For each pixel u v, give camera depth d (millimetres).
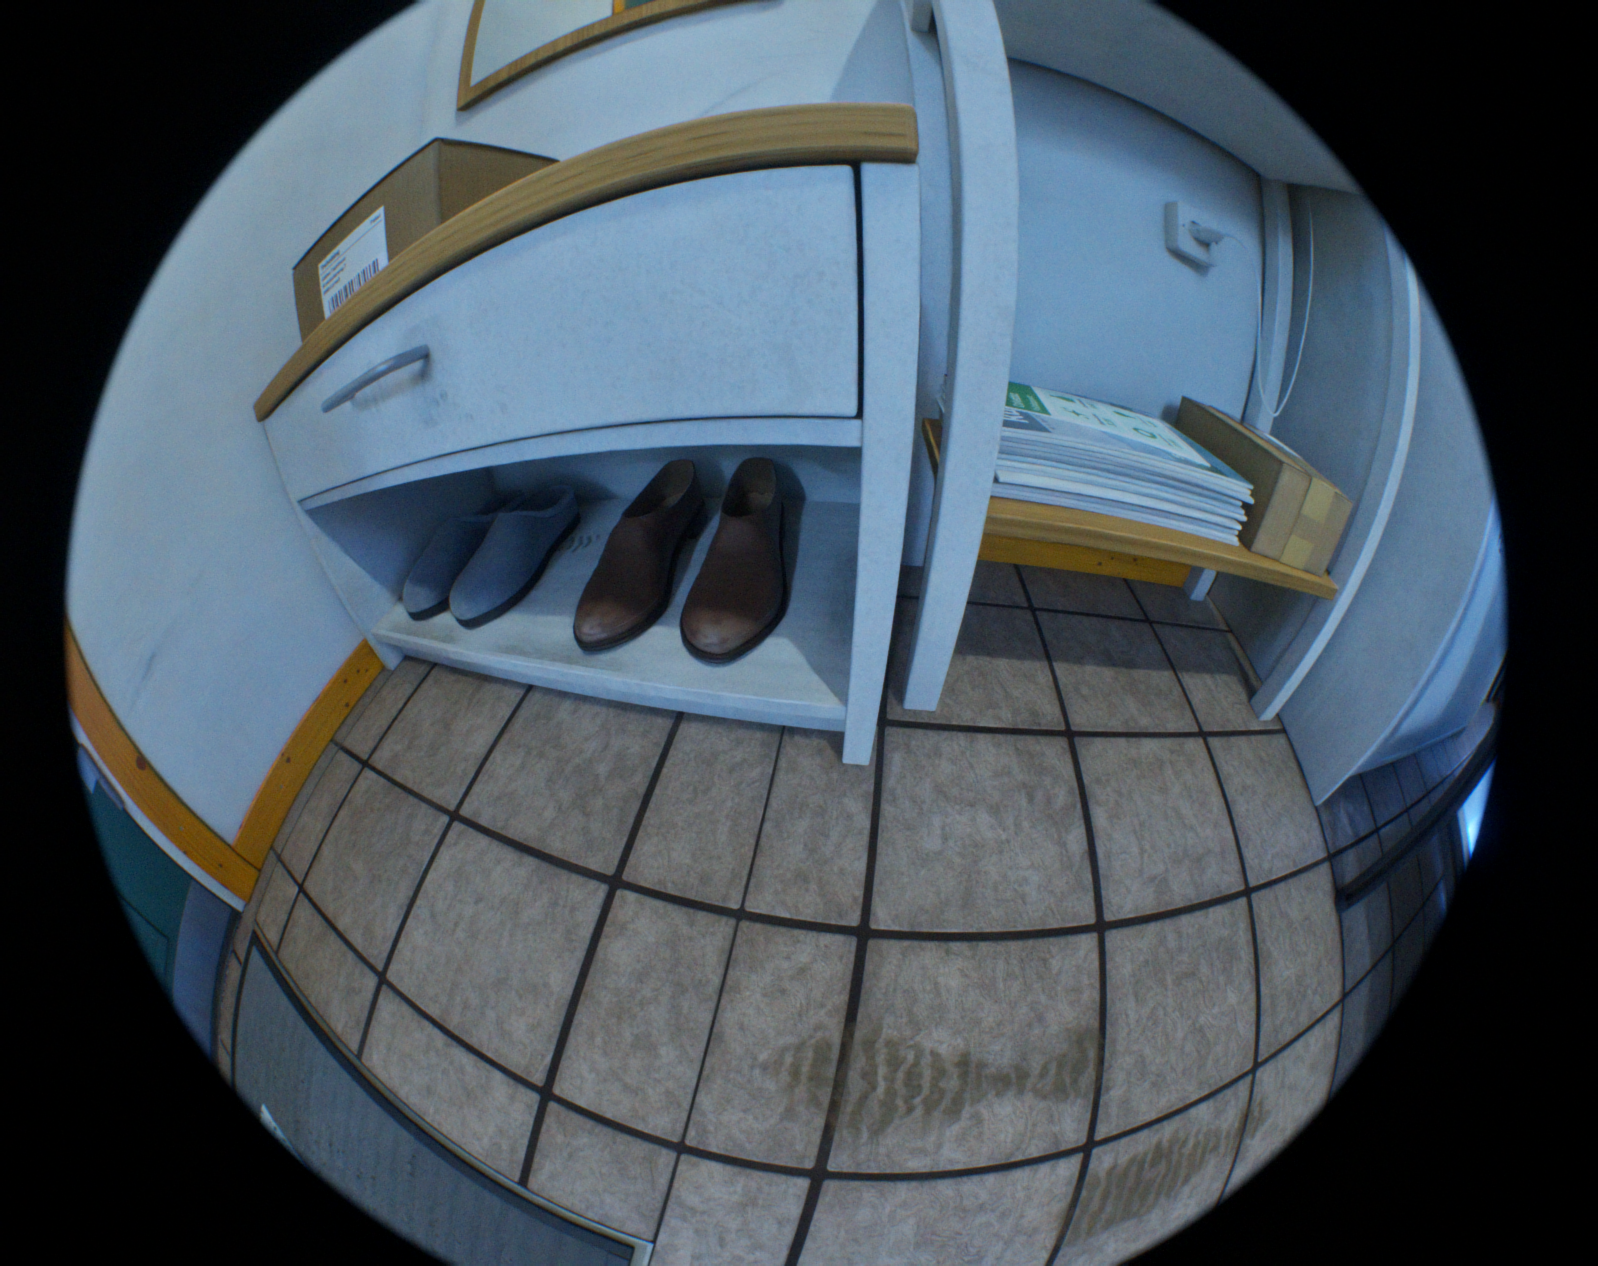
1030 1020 206
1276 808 264
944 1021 221
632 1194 107
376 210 152
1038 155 253
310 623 380
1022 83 178
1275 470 214
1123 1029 174
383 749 404
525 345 190
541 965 253
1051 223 313
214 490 186
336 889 253
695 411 209
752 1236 83
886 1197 110
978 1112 157
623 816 364
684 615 406
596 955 267
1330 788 218
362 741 410
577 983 247
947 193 300
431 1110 114
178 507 129
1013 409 320
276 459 269
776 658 397
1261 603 410
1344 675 227
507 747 418
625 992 246
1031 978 232
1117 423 318
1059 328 402
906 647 508
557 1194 89
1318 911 146
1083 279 349
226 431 181
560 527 572
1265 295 223
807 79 239
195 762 158
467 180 184
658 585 447
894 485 220
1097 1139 102
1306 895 170
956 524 300
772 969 264
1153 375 395
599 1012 230
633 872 324
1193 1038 136
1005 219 160
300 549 352
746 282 162
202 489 165
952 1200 96
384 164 199
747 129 105
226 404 166
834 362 182
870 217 135
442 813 351
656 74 231
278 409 218
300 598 360
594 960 263
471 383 207
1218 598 522
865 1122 166
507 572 464
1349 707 211
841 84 239
